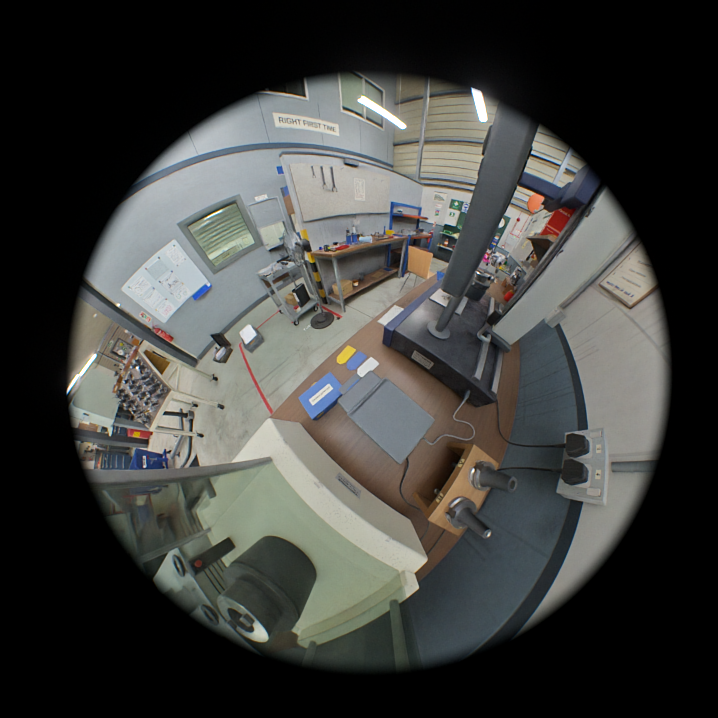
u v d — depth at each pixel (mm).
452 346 331
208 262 925
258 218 1056
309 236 1016
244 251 1302
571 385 141
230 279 1431
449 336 348
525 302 183
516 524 95
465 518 119
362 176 680
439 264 3042
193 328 1261
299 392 389
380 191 967
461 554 127
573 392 130
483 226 57
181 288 765
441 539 180
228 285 1466
